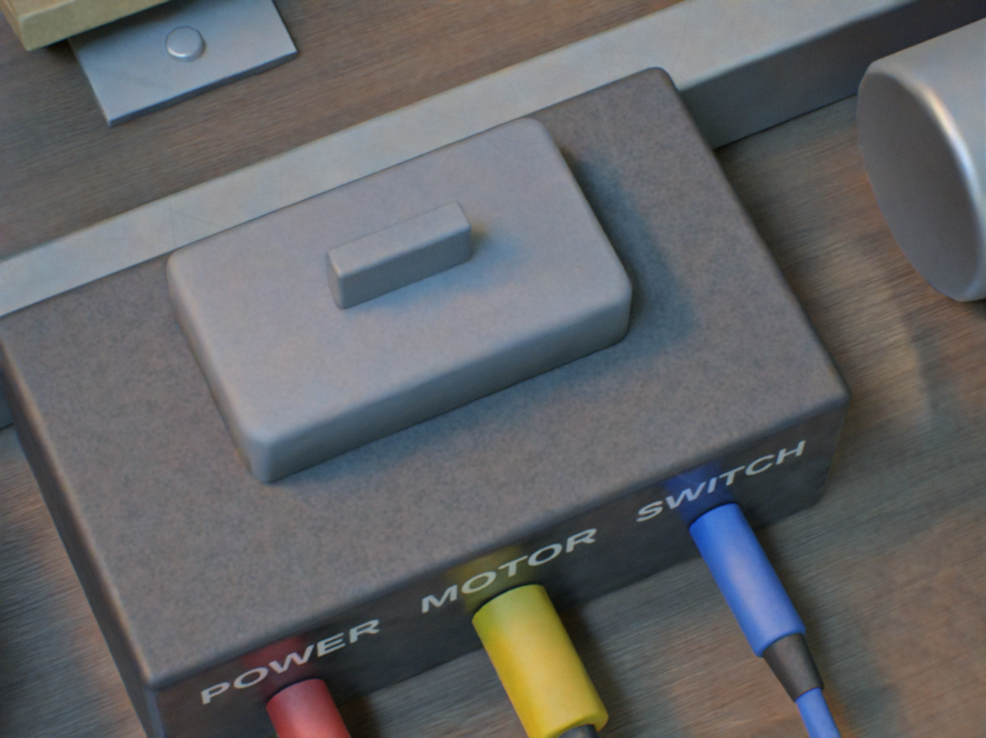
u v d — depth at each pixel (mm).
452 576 484
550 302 484
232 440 489
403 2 584
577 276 486
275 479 485
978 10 568
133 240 524
